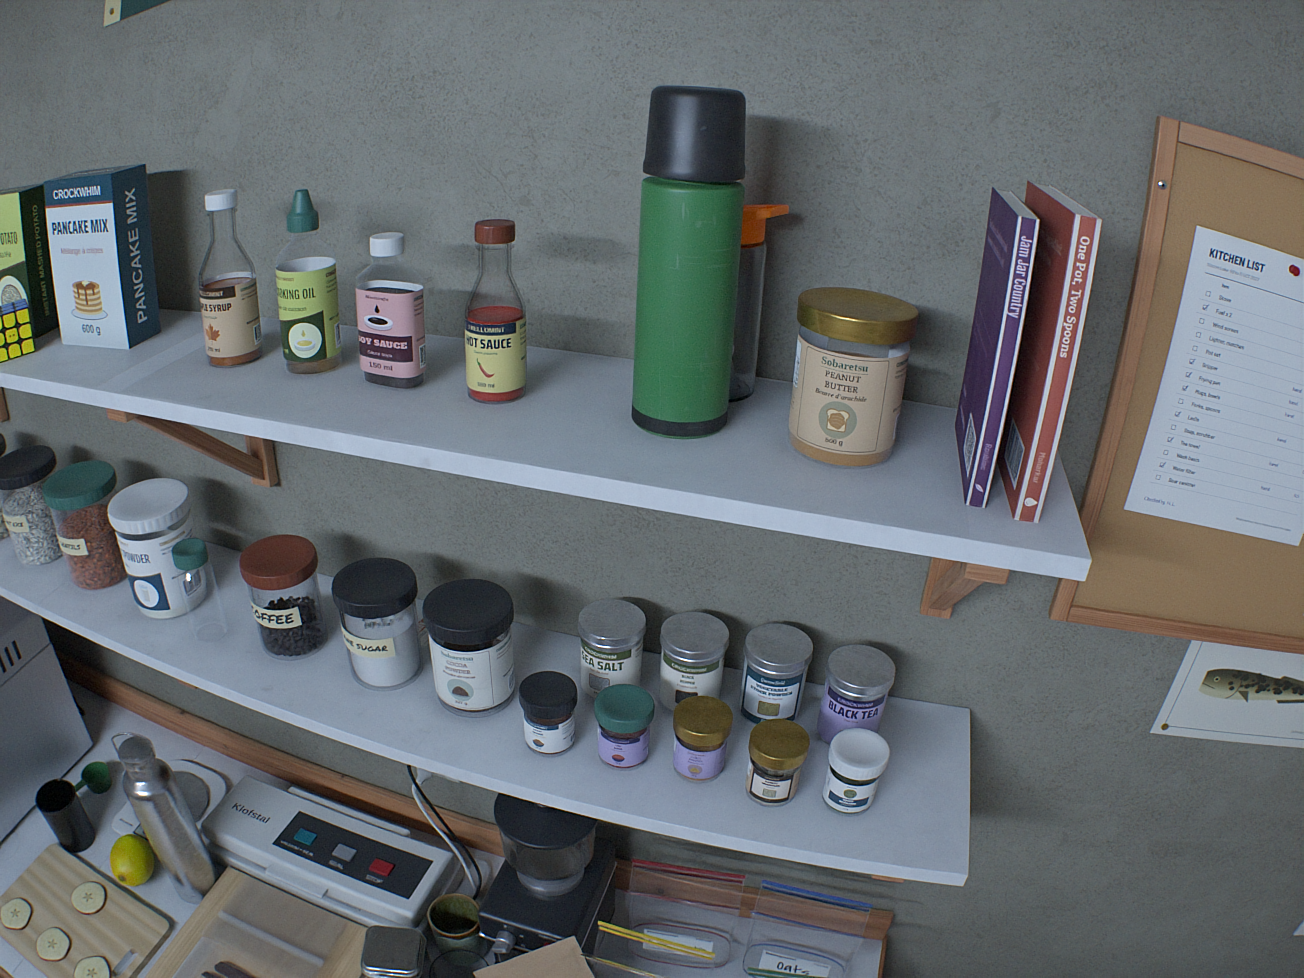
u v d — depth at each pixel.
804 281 0.771
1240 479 0.716
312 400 0.723
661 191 0.604
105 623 0.935
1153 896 0.981
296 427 0.678
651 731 0.874
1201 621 0.790
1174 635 0.798
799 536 0.882
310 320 0.747
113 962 0.903
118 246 0.785
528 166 0.787
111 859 1.020
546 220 0.807
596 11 0.707
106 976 0.874
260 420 0.686
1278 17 0.537
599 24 0.712
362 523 1.028
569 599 0.992
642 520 0.922
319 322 0.753
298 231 0.720
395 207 0.839
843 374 0.621
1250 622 0.773
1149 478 0.744
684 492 0.611
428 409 0.715
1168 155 0.615
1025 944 1.075
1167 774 0.892
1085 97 0.631
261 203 0.875
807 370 0.640
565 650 0.984
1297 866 0.902
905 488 0.632
